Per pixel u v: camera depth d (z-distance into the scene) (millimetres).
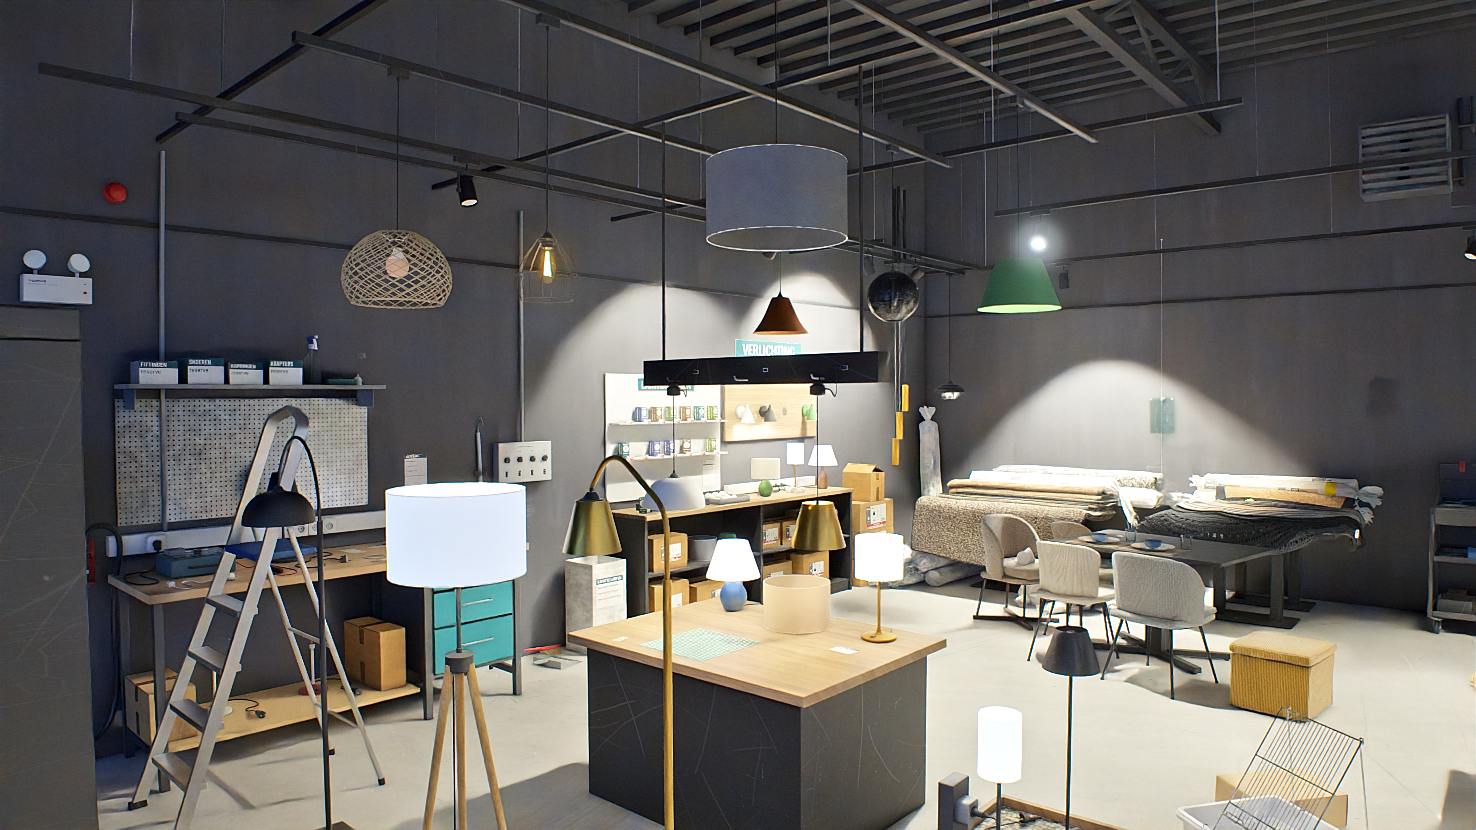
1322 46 7351
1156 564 5259
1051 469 8860
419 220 5542
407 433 5499
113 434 4318
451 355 5719
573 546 2120
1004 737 2700
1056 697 5244
